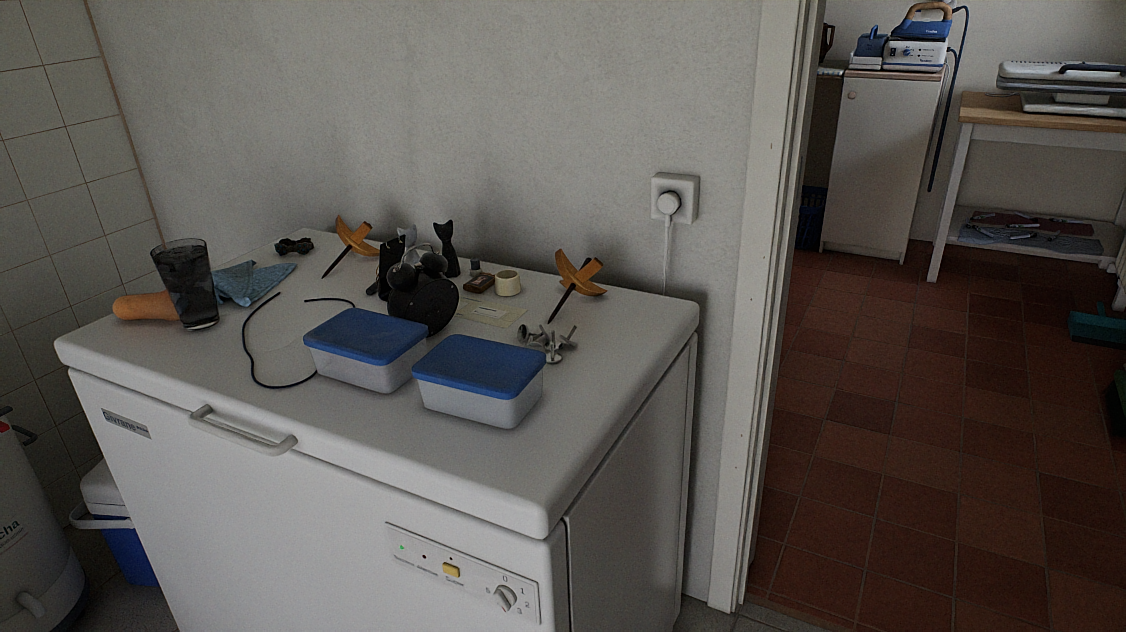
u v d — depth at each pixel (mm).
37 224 1838
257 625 1392
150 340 1237
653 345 1168
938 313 3014
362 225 1465
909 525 1957
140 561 1805
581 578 1006
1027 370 2614
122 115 1975
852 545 1900
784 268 1315
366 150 1621
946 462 2181
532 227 1501
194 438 1169
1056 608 1707
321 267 1494
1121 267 2750
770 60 1129
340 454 981
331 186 1724
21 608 1583
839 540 1917
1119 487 2064
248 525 1218
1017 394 2482
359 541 1069
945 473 2137
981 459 2188
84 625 1753
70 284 1938
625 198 1369
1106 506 1997
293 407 1044
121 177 2004
